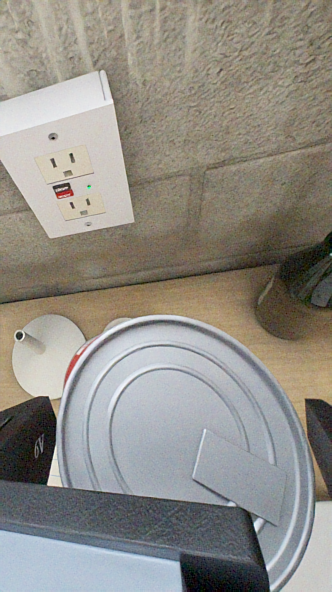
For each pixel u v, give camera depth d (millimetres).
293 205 311
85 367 106
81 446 98
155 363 105
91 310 457
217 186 284
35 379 405
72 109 176
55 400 407
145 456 95
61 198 232
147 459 95
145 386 103
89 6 162
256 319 384
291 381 342
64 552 53
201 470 92
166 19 168
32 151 195
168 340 108
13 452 88
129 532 51
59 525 55
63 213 251
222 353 105
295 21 170
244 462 92
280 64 190
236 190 290
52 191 228
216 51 183
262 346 367
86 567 51
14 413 104
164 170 265
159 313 424
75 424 100
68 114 175
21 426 95
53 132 183
